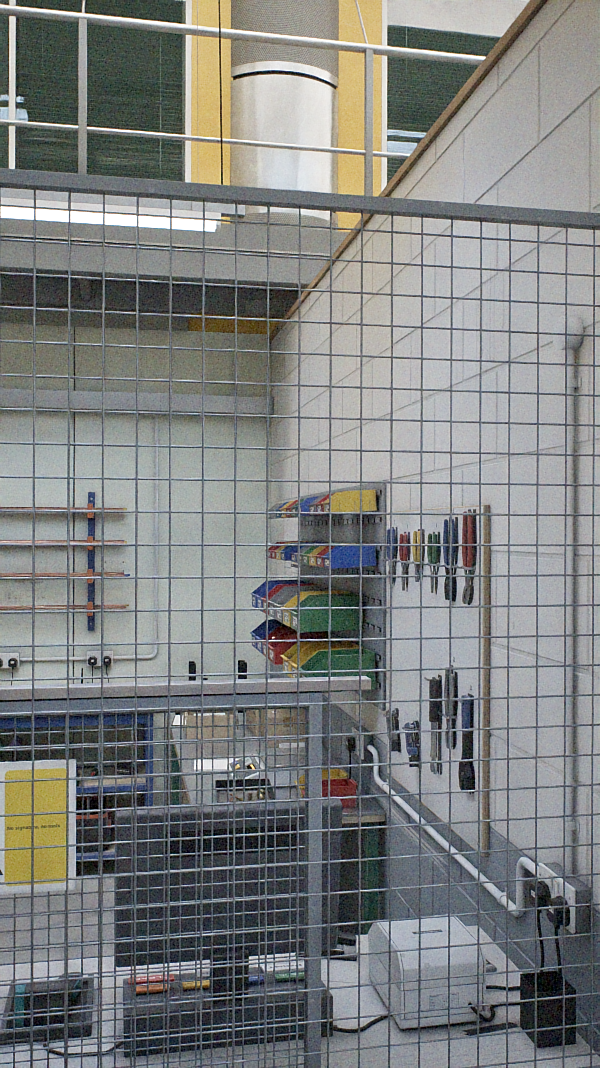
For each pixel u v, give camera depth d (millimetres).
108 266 4601
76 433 5348
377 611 3230
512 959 2152
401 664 2935
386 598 3168
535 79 2048
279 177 5434
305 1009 1491
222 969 1683
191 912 1674
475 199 2390
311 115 5488
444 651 2550
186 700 1446
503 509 2209
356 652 3352
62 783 1414
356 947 2018
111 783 4969
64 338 5334
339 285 3856
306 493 4510
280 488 5227
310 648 3496
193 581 5477
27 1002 1709
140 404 5317
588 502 1812
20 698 1394
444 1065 1615
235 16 5496
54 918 4428
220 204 4176
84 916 4452
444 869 2609
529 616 2068
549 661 1980
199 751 4010
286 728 4070
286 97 5438
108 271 4601
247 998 1692
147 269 4638
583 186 1837
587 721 1812
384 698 3168
